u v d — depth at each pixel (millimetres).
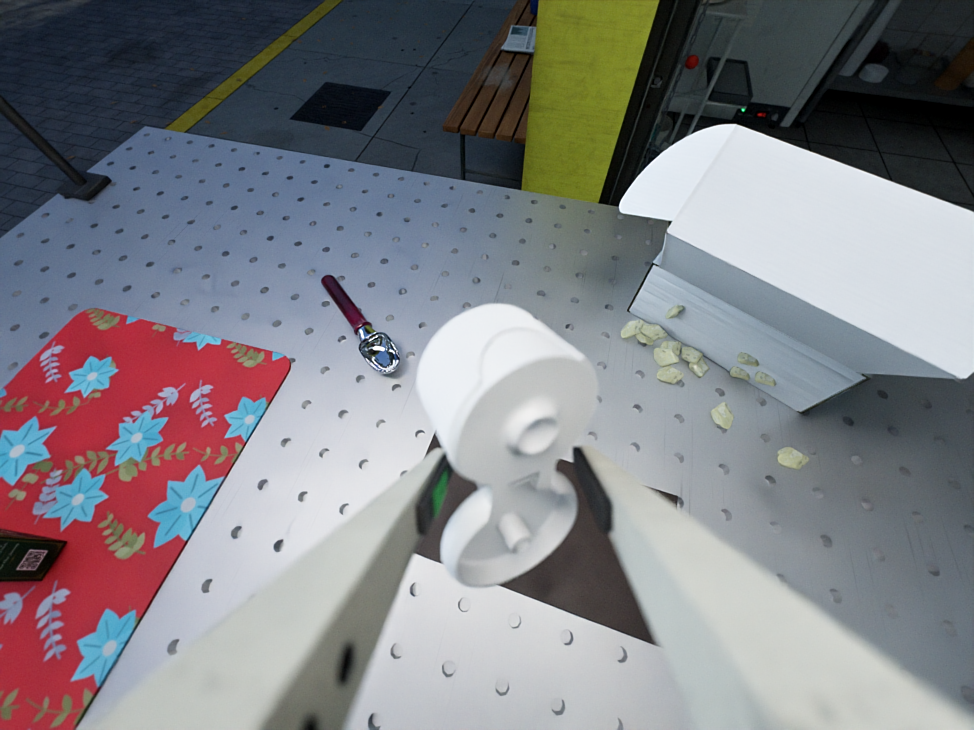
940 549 397
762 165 298
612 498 66
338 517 411
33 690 335
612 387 491
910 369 301
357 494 424
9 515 408
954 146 2286
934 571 392
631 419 469
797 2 1867
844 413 474
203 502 415
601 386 492
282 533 403
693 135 336
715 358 504
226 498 421
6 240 623
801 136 2335
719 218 316
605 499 67
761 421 468
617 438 457
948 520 411
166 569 383
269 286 575
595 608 355
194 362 503
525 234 633
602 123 796
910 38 2325
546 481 87
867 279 279
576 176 910
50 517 407
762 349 448
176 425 459
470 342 72
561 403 74
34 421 461
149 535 398
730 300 419
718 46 2081
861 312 282
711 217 319
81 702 331
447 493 407
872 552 406
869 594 377
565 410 76
